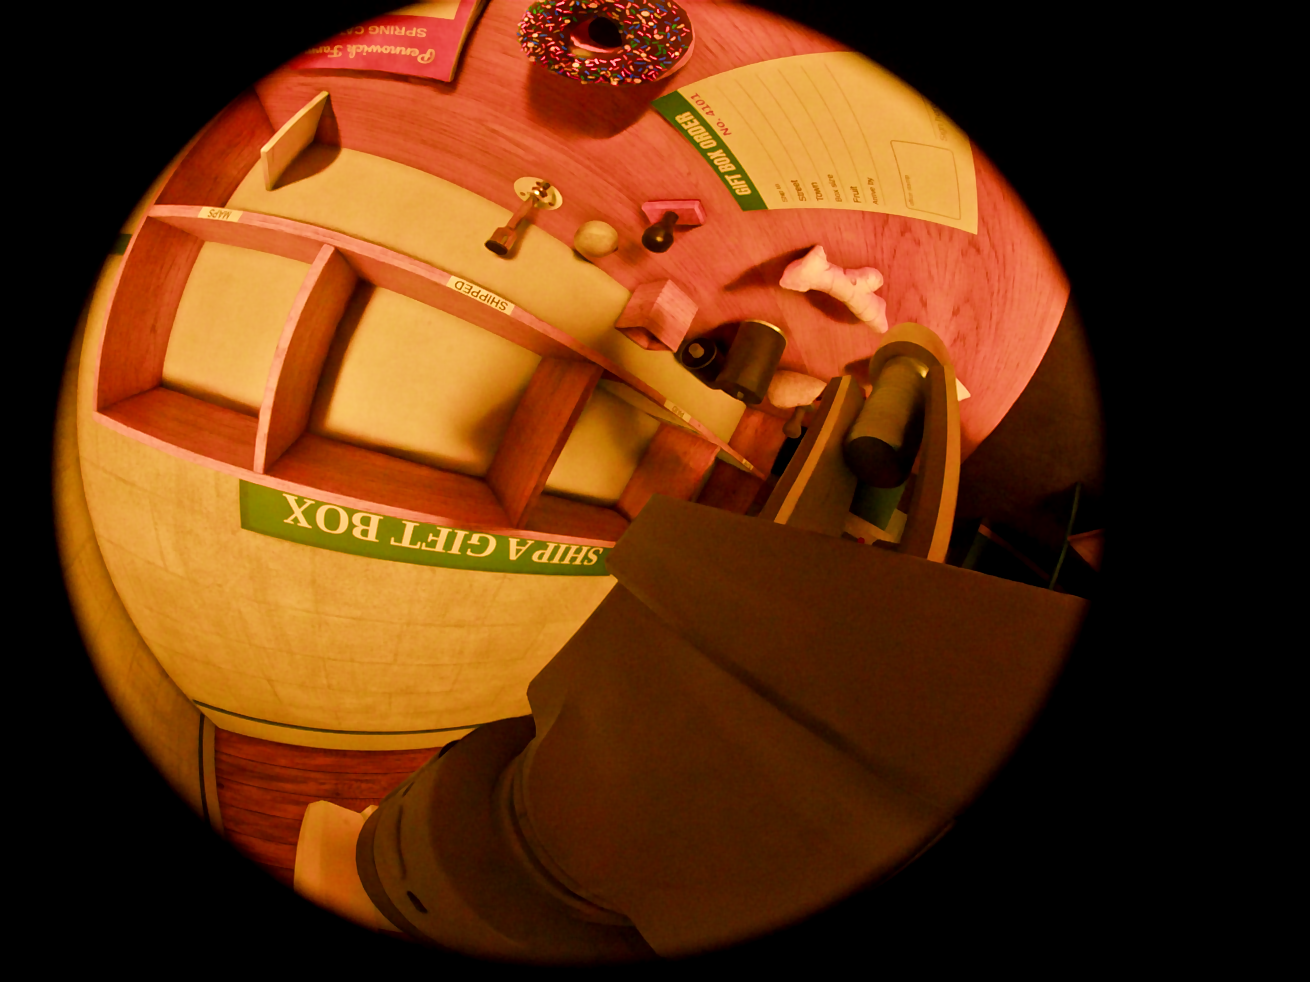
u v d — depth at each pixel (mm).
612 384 426
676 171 155
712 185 155
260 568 324
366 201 202
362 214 212
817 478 53
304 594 392
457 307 294
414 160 185
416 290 260
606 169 181
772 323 339
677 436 608
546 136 144
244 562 300
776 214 151
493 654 749
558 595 760
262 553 321
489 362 417
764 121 59
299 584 381
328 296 193
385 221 236
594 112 103
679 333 417
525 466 395
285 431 225
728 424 798
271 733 385
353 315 283
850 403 58
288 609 377
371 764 629
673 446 610
